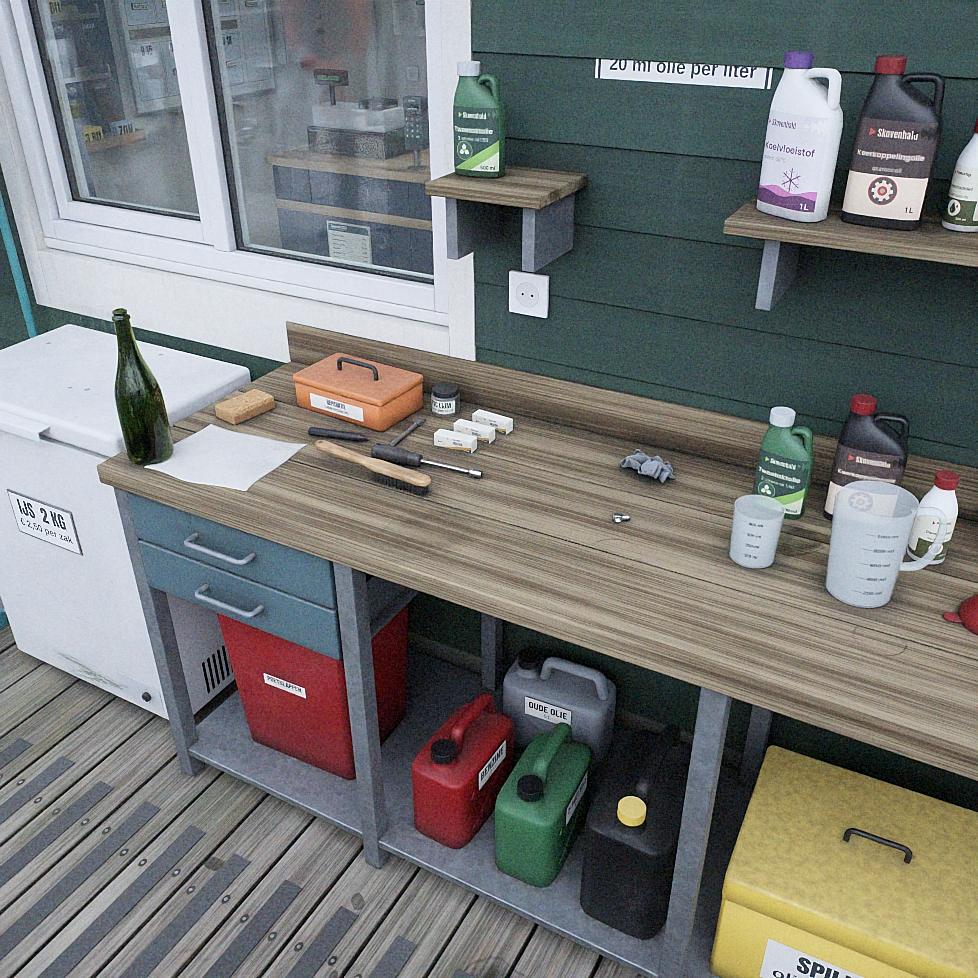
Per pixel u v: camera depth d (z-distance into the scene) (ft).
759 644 4.426
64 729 7.802
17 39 7.528
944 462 5.274
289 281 7.173
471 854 6.372
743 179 5.138
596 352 6.058
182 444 6.190
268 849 6.765
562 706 6.751
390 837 6.495
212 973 5.952
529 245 5.340
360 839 6.841
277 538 5.389
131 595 7.091
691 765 4.696
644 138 5.290
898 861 5.268
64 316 8.592
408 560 5.033
